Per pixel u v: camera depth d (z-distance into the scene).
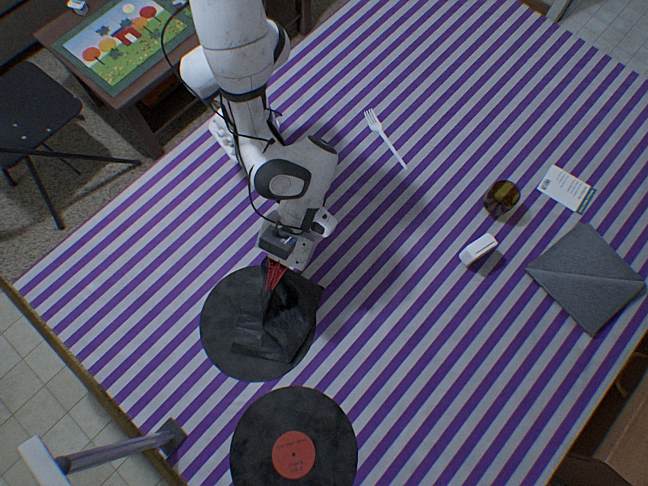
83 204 2.028
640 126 1.319
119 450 0.736
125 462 1.666
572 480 1.382
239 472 0.996
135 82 1.728
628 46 2.363
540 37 1.433
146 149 2.054
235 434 1.022
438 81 1.371
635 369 1.226
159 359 1.081
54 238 1.970
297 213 0.902
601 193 1.243
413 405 1.049
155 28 1.808
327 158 0.847
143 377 1.066
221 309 1.121
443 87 1.363
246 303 1.124
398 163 1.271
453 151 1.286
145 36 1.794
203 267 1.162
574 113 1.334
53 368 1.780
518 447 1.019
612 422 1.138
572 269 1.151
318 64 1.391
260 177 0.811
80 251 1.174
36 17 2.143
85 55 1.759
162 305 1.126
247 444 1.015
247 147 0.867
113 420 1.716
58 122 1.645
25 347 1.808
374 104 1.340
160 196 1.231
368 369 1.076
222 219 1.208
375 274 1.158
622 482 1.073
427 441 1.022
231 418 1.036
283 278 1.084
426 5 1.477
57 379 1.766
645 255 1.181
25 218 2.002
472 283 1.151
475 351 1.092
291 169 0.817
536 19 1.459
